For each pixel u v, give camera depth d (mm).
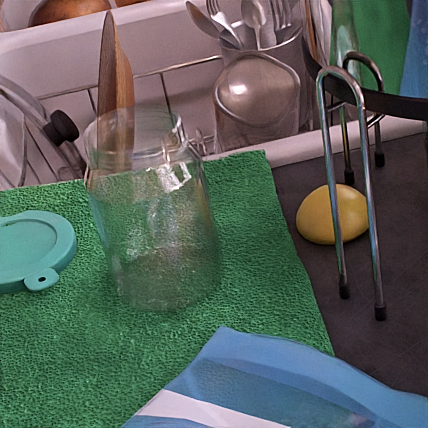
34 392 583
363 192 725
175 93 1159
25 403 576
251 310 615
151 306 638
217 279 648
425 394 541
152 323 623
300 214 687
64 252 686
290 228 701
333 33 518
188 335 606
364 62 509
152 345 603
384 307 594
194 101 1168
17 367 605
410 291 619
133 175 759
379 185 730
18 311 653
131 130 928
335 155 778
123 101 903
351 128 786
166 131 1176
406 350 574
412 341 579
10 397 582
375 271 578
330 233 668
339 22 509
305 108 1087
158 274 667
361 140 525
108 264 683
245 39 1096
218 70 1153
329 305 621
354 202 673
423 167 740
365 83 517
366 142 525
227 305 624
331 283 640
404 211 695
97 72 1128
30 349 618
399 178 733
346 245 672
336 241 599
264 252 666
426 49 480
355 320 604
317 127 1157
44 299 660
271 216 709
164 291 649
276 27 987
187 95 1163
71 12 1357
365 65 509
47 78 1121
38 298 661
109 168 1067
